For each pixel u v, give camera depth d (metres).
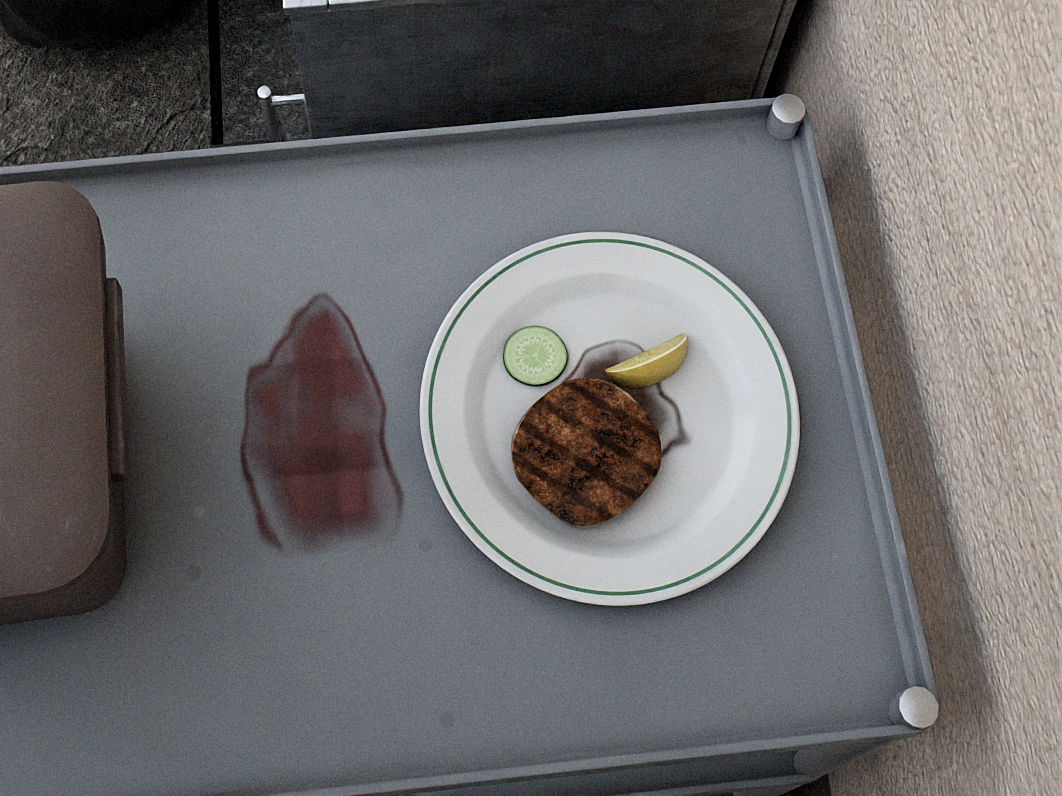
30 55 2.261
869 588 1.111
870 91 1.231
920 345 1.164
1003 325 1.000
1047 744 0.988
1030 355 0.960
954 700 1.158
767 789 1.511
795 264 1.221
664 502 1.128
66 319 0.974
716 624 1.099
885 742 1.120
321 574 1.113
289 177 1.252
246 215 1.238
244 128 2.209
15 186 1.023
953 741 1.169
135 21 2.212
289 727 1.068
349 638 1.094
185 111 2.221
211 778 1.053
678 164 1.259
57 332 0.970
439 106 1.440
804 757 1.336
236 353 1.187
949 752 1.180
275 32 2.280
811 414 1.167
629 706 1.075
